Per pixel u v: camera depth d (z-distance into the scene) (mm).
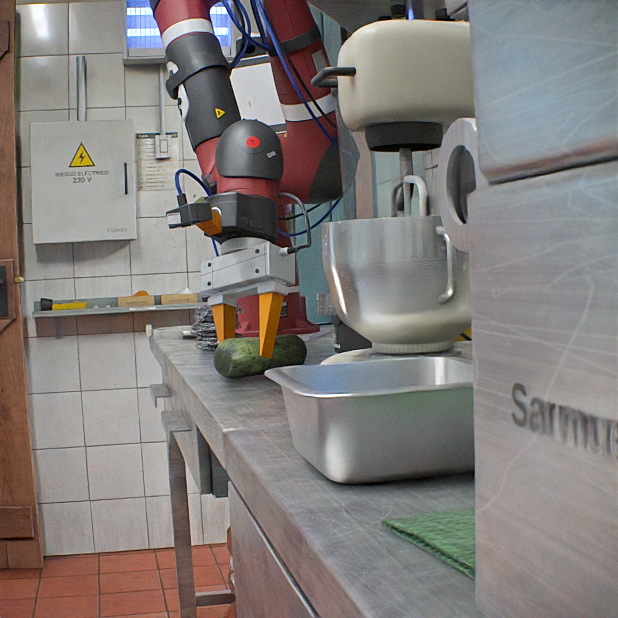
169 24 1413
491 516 301
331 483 599
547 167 255
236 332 1752
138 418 3238
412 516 494
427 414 586
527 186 264
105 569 3040
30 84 3089
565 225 242
